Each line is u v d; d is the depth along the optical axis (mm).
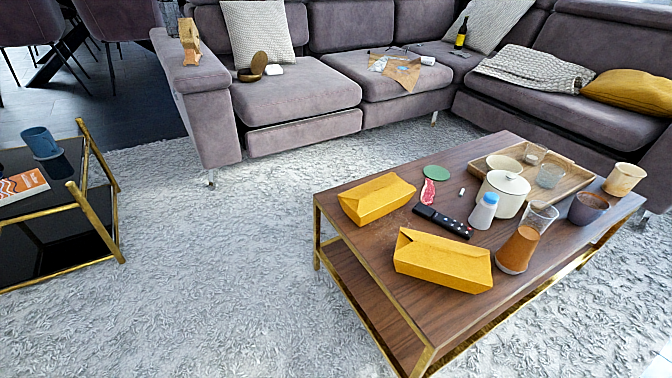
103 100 2364
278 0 1799
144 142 1918
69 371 901
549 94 1671
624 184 992
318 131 1693
